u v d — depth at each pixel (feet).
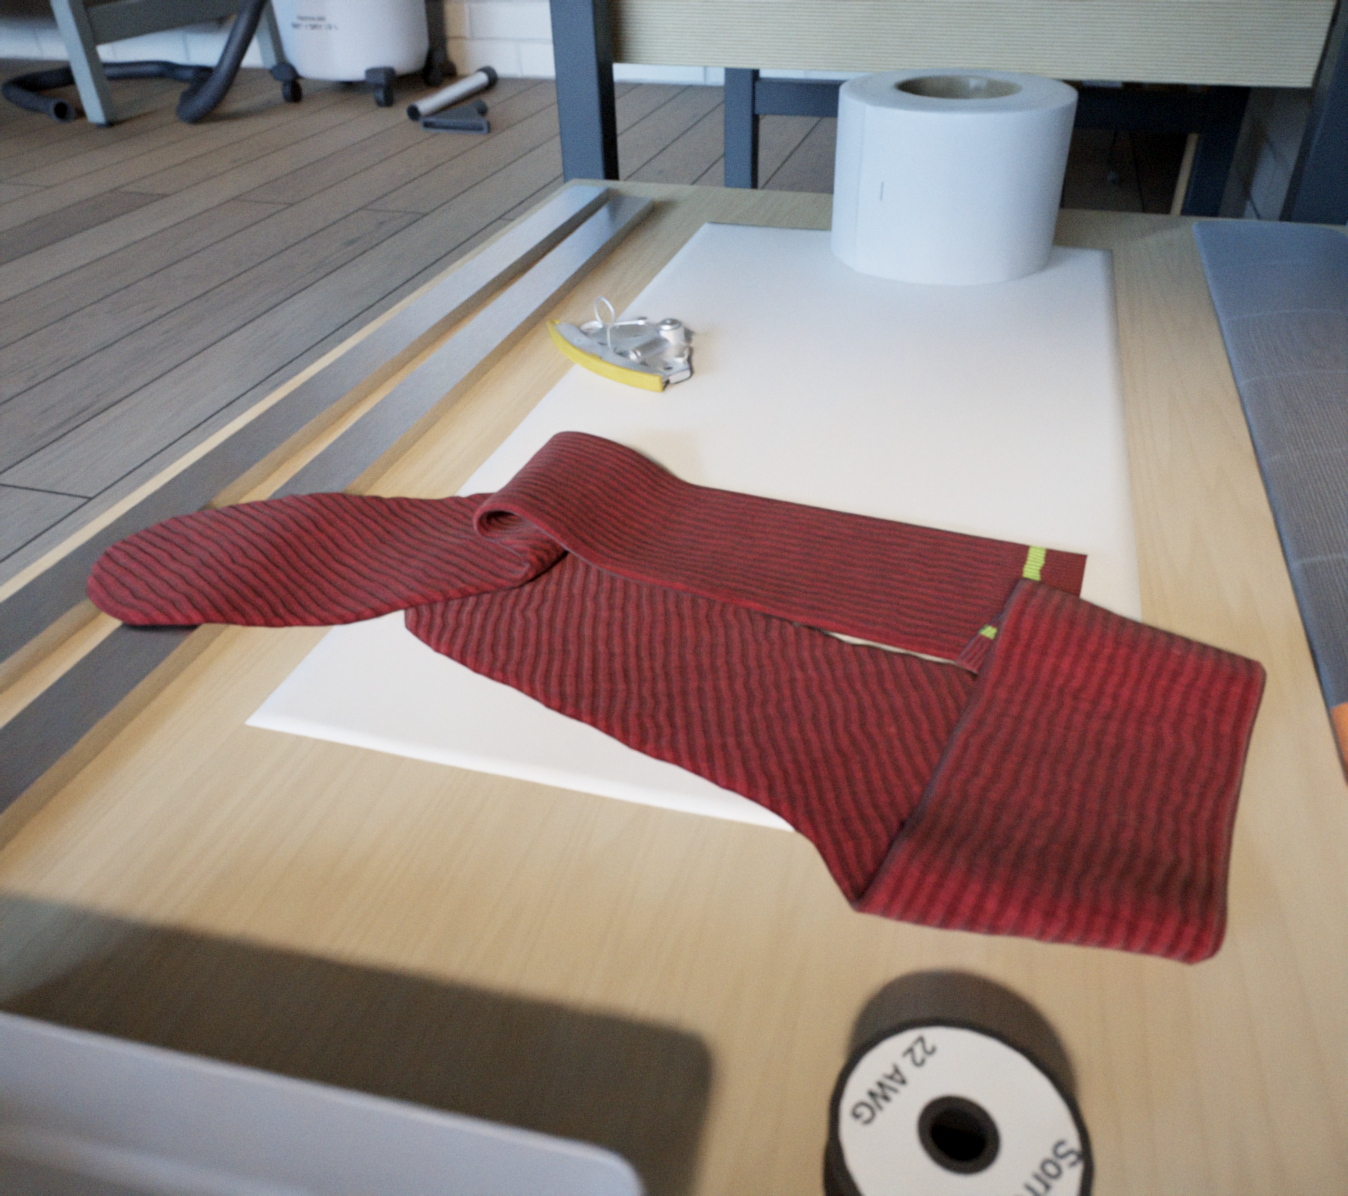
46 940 0.992
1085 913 0.933
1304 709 1.218
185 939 0.991
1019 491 1.623
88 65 6.803
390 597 1.386
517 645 1.311
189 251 4.939
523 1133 0.703
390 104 7.435
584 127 3.034
